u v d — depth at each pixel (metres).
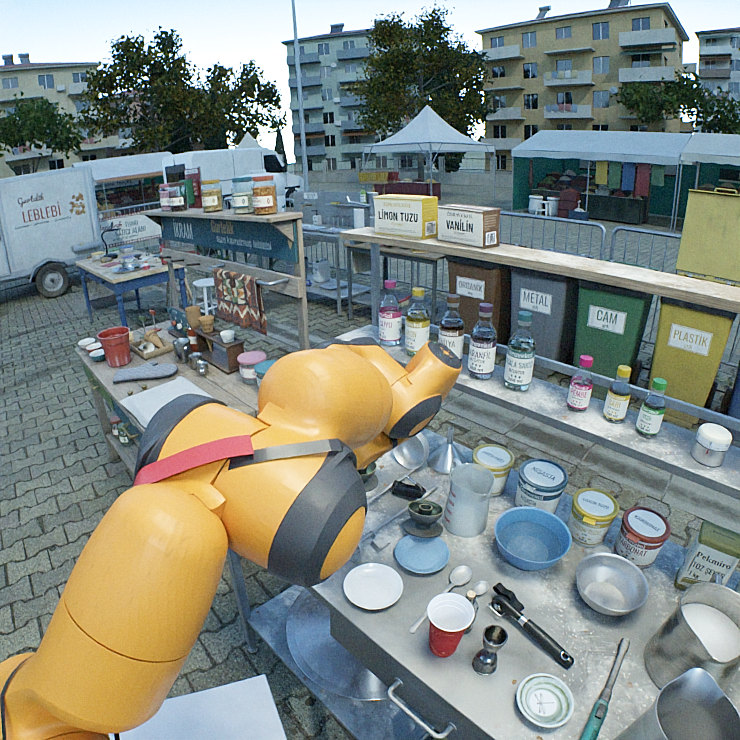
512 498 1.056
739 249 2.278
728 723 0.374
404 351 1.213
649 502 1.920
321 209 5.475
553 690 0.588
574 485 2.141
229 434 0.375
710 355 2.189
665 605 0.685
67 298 6.776
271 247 1.768
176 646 0.283
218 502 0.337
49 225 6.694
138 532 0.283
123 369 2.080
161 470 0.357
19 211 6.342
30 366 4.265
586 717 0.540
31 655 0.368
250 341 4.442
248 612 1.409
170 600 0.276
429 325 1.150
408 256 3.939
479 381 1.020
